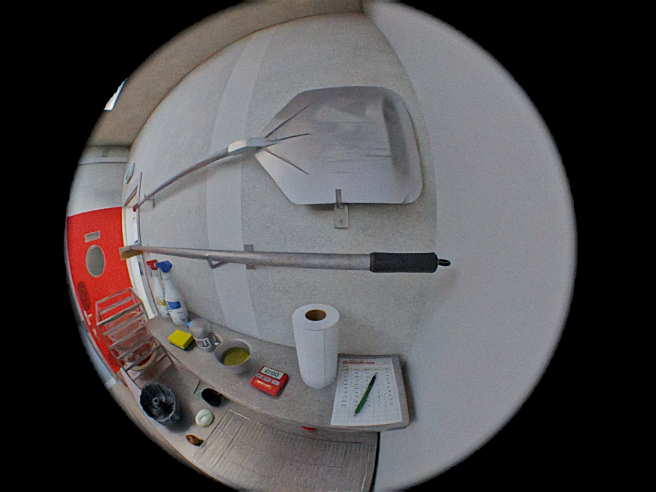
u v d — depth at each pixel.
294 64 0.268
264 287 0.410
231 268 0.425
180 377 0.428
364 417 0.187
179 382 0.391
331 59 0.246
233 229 0.400
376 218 0.323
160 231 0.509
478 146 0.114
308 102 0.290
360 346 0.386
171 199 0.454
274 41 0.237
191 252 0.302
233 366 0.279
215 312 0.488
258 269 0.404
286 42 0.236
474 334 0.130
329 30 0.189
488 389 0.050
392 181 0.273
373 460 0.149
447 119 0.163
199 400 0.348
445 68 0.078
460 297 0.190
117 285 0.661
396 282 0.337
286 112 0.303
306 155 0.302
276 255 0.254
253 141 0.305
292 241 0.370
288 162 0.307
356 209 0.328
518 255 0.074
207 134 0.369
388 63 0.215
